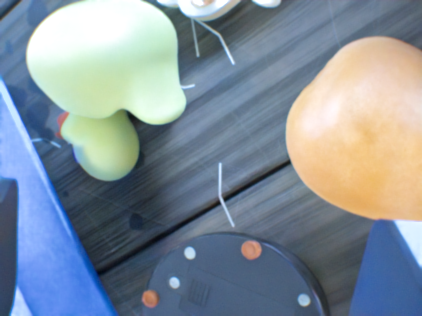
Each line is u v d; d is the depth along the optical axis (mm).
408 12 292
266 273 293
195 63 342
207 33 337
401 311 89
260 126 329
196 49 340
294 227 327
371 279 103
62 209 385
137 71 297
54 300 391
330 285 321
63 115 354
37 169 386
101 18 297
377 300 99
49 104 385
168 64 308
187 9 329
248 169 335
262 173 333
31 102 391
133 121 361
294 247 328
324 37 311
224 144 339
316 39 313
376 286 100
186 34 342
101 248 379
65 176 385
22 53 391
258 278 295
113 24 295
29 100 392
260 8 323
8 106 392
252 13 325
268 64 324
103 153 335
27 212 393
